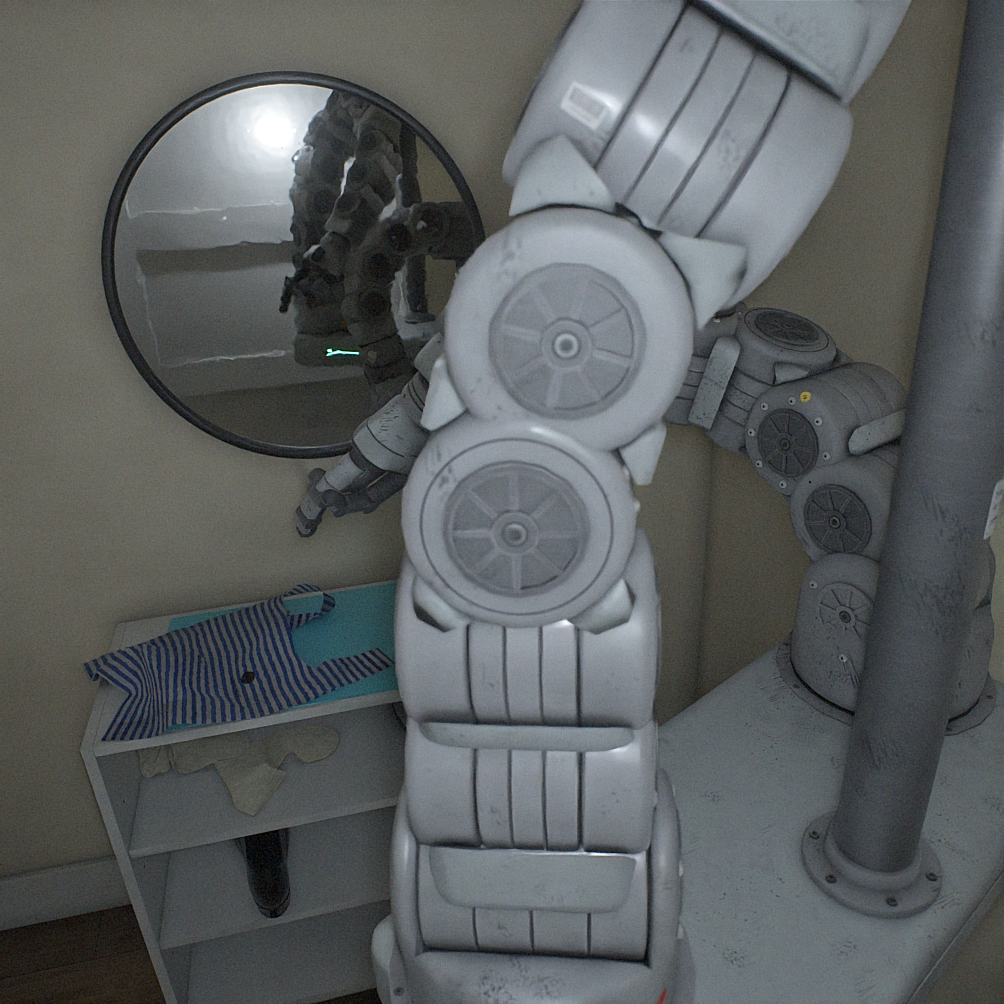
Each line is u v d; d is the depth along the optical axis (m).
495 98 1.199
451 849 0.406
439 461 0.322
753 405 0.721
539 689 0.368
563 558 0.331
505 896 0.414
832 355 0.723
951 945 0.530
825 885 0.542
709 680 1.676
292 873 1.358
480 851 0.403
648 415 0.309
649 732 0.392
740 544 1.470
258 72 1.113
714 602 1.604
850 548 0.676
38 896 1.536
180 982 1.336
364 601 1.384
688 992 0.484
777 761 0.657
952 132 0.374
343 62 1.133
